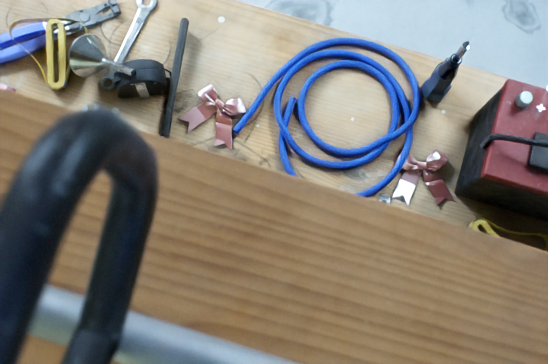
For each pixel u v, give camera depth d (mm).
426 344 456
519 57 1975
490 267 466
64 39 999
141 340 318
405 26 1993
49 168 197
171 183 477
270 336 457
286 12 2000
